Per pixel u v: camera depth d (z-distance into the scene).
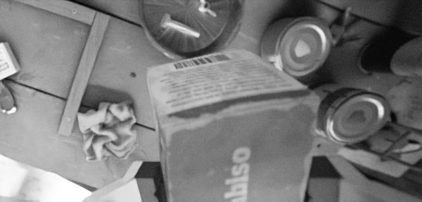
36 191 0.677
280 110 0.063
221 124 0.069
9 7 0.343
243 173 0.075
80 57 0.365
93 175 0.429
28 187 0.674
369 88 0.365
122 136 0.399
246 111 0.065
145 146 0.408
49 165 0.425
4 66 0.350
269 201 0.079
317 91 0.339
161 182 0.113
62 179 0.661
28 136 0.408
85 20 0.335
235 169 0.075
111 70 0.370
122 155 0.392
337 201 0.070
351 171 0.069
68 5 0.329
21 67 0.372
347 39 0.339
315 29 0.302
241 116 0.066
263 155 0.071
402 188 1.121
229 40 0.313
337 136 0.313
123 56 0.363
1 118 0.400
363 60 0.343
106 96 0.383
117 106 0.370
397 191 0.059
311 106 0.061
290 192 0.076
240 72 0.086
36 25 0.351
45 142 0.411
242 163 0.074
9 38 0.358
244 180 0.077
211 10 0.312
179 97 0.083
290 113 0.063
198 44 0.342
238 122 0.067
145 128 0.399
